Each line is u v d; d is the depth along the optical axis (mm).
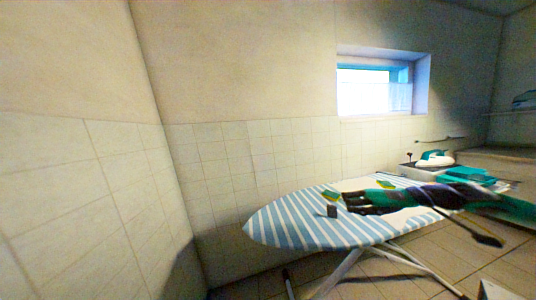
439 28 951
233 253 759
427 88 1011
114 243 323
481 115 1208
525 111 1016
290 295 679
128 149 402
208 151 649
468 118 1180
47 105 254
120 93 413
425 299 642
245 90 663
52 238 230
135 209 392
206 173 661
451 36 994
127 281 338
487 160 1036
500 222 1052
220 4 587
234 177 701
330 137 825
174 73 577
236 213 731
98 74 357
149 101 537
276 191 777
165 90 577
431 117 1048
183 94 597
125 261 341
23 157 214
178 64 577
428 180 677
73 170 271
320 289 612
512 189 954
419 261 815
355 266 815
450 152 1178
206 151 647
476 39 1074
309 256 901
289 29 679
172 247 520
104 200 317
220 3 586
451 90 1079
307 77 740
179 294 516
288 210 534
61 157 257
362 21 782
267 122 707
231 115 662
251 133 693
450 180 601
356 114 983
